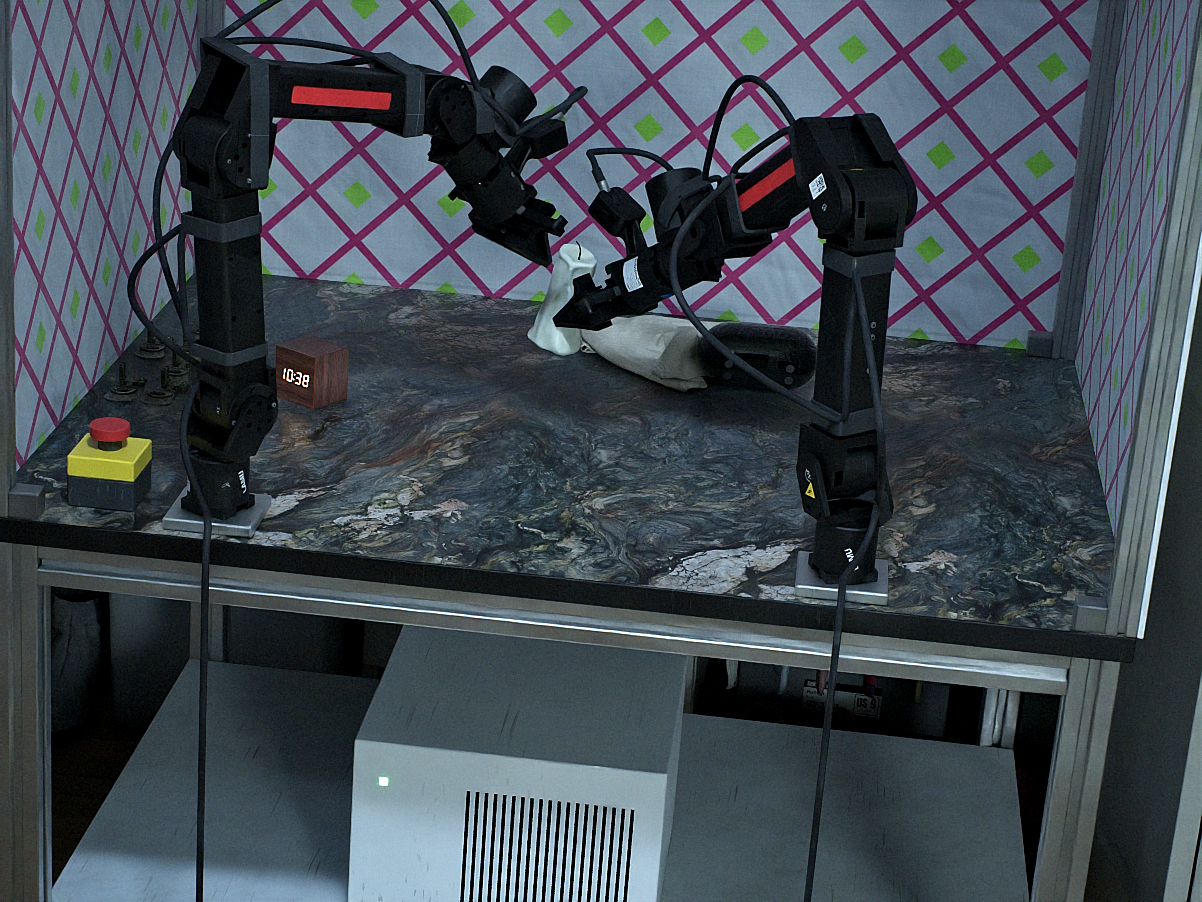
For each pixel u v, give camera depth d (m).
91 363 2.885
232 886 2.939
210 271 2.463
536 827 2.807
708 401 2.999
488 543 2.555
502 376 3.030
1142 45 2.878
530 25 3.194
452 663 2.988
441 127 2.573
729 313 3.296
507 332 3.187
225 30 2.441
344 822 3.095
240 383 2.507
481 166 2.627
